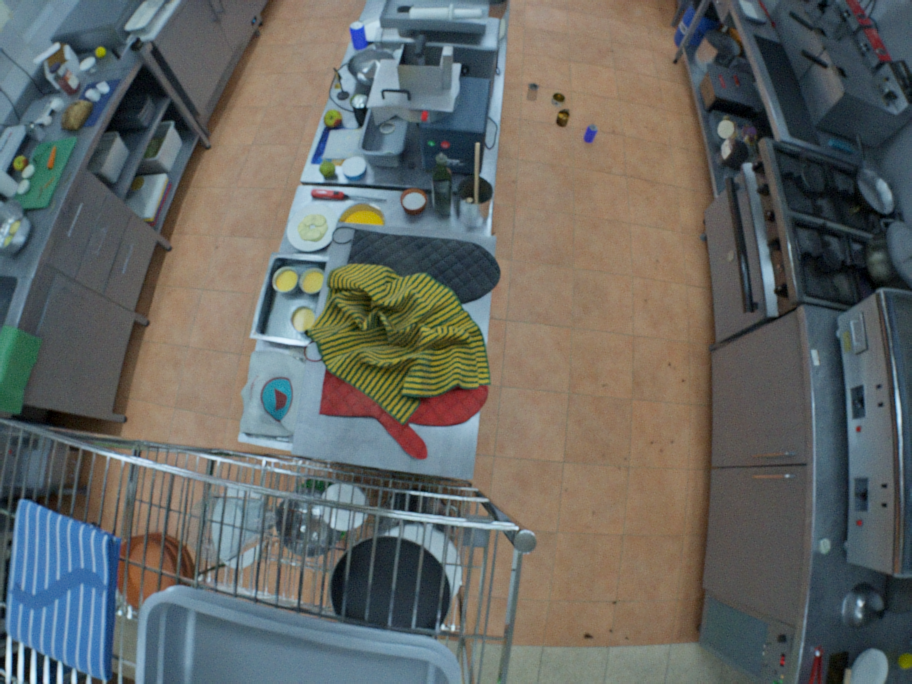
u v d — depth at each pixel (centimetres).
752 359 174.4
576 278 235.8
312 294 135.4
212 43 225.0
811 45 160.4
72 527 42.2
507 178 252.2
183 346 222.7
